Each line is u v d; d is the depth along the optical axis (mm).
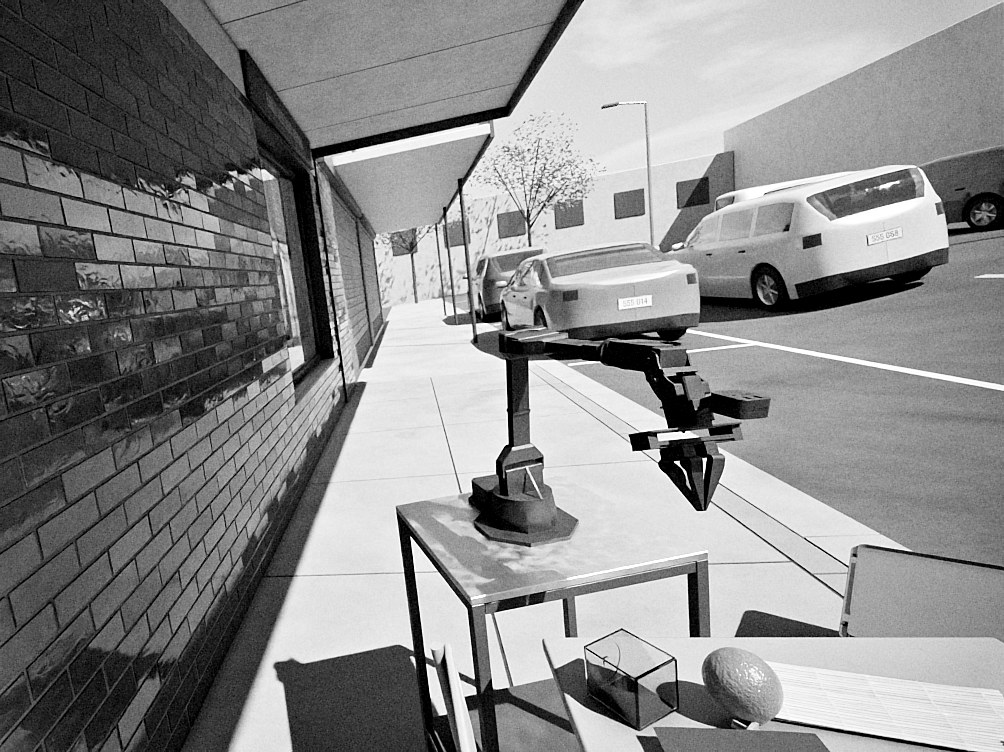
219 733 1786
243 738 1749
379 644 2103
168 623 1748
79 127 1570
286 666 2060
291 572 2757
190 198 2355
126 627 1518
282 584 2657
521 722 1343
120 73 1853
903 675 730
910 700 684
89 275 1533
